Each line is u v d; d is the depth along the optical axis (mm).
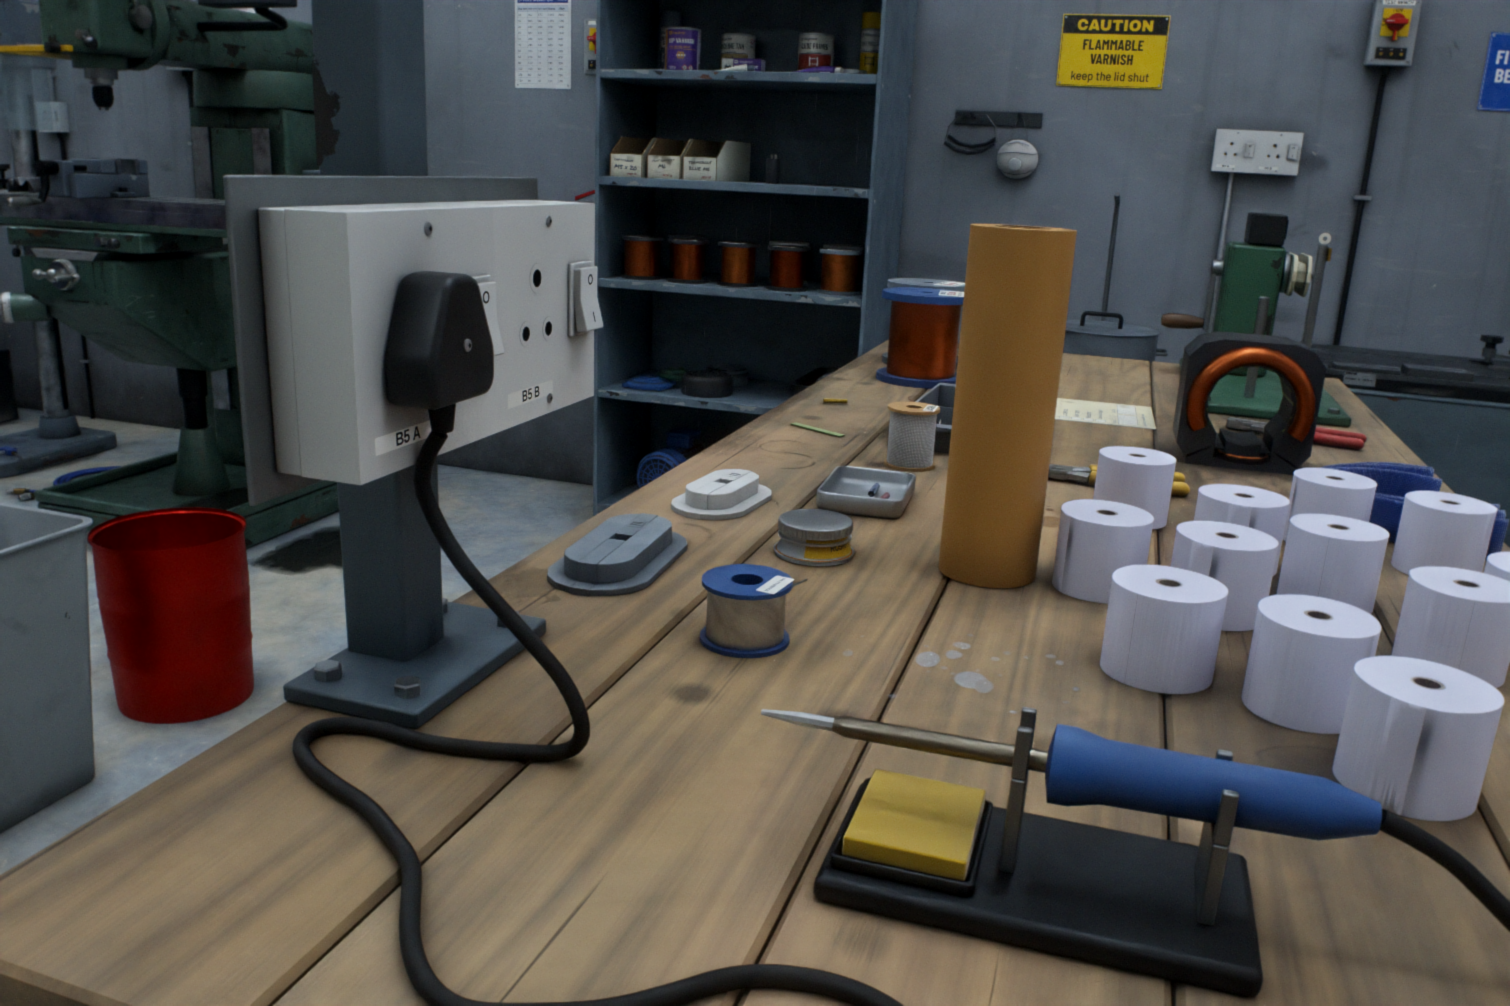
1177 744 602
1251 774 427
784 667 674
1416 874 492
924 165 3531
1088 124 3355
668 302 3863
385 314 495
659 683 646
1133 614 660
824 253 3294
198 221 2911
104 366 4767
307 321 481
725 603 682
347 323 475
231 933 421
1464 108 3048
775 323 3766
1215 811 427
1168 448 1286
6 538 2065
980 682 666
